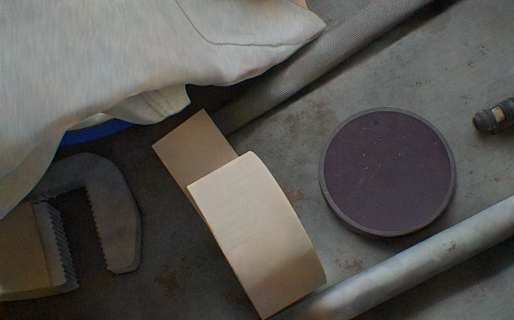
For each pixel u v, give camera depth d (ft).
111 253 1.527
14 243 1.520
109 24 1.345
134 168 1.664
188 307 1.564
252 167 1.380
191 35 1.554
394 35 1.731
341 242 1.590
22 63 1.309
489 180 1.615
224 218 1.328
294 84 1.679
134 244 1.531
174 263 1.594
